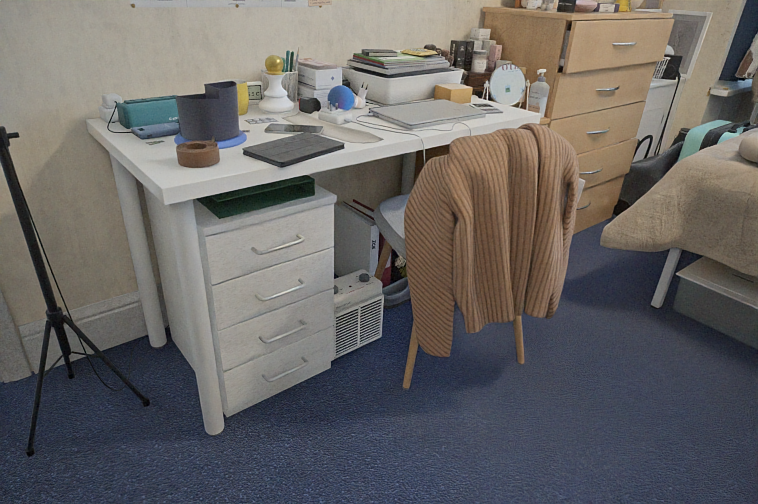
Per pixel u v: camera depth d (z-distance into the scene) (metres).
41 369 1.279
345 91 1.497
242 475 1.275
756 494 1.286
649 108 2.831
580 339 1.819
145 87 1.453
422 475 1.296
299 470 1.294
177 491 1.229
